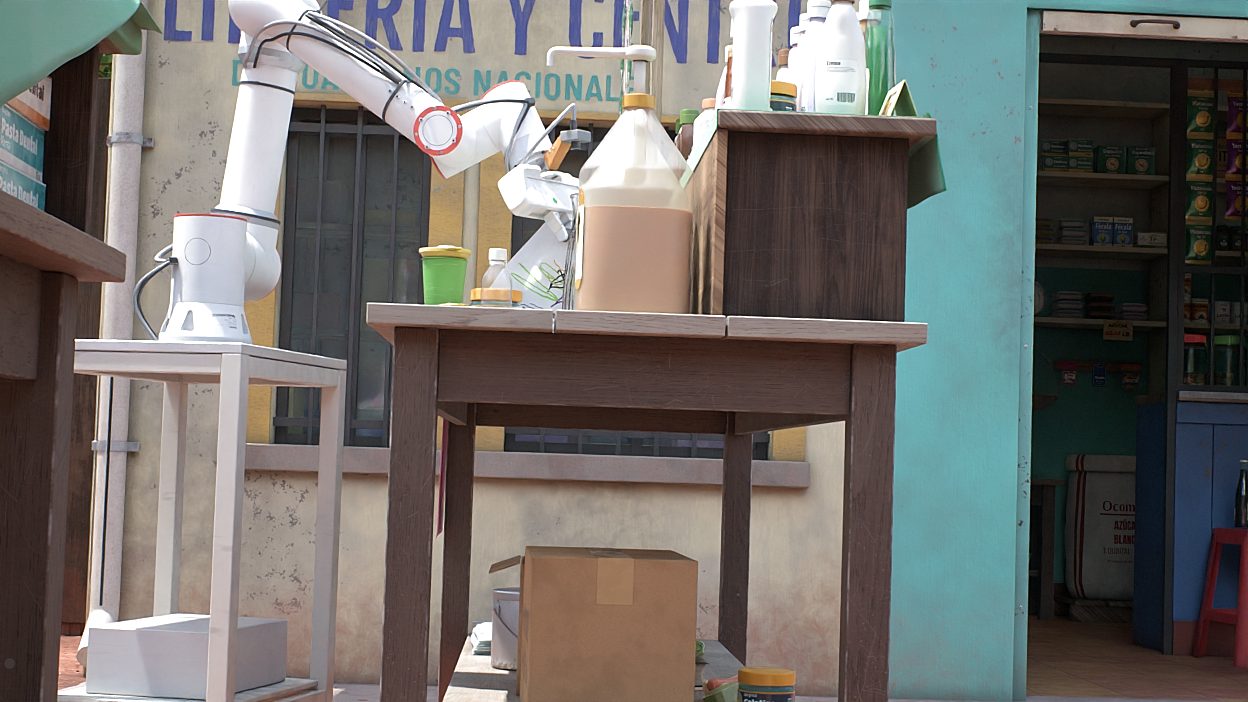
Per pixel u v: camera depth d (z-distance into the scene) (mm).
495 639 3467
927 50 5485
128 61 5280
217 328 3179
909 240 5451
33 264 1613
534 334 2541
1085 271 9133
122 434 5236
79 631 6467
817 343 2559
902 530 5403
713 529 5377
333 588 3379
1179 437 7123
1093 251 8881
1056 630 8056
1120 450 9091
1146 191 9170
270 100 3357
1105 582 8657
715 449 5497
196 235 3193
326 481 3382
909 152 2692
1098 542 8681
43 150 1661
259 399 5325
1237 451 7132
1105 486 8687
